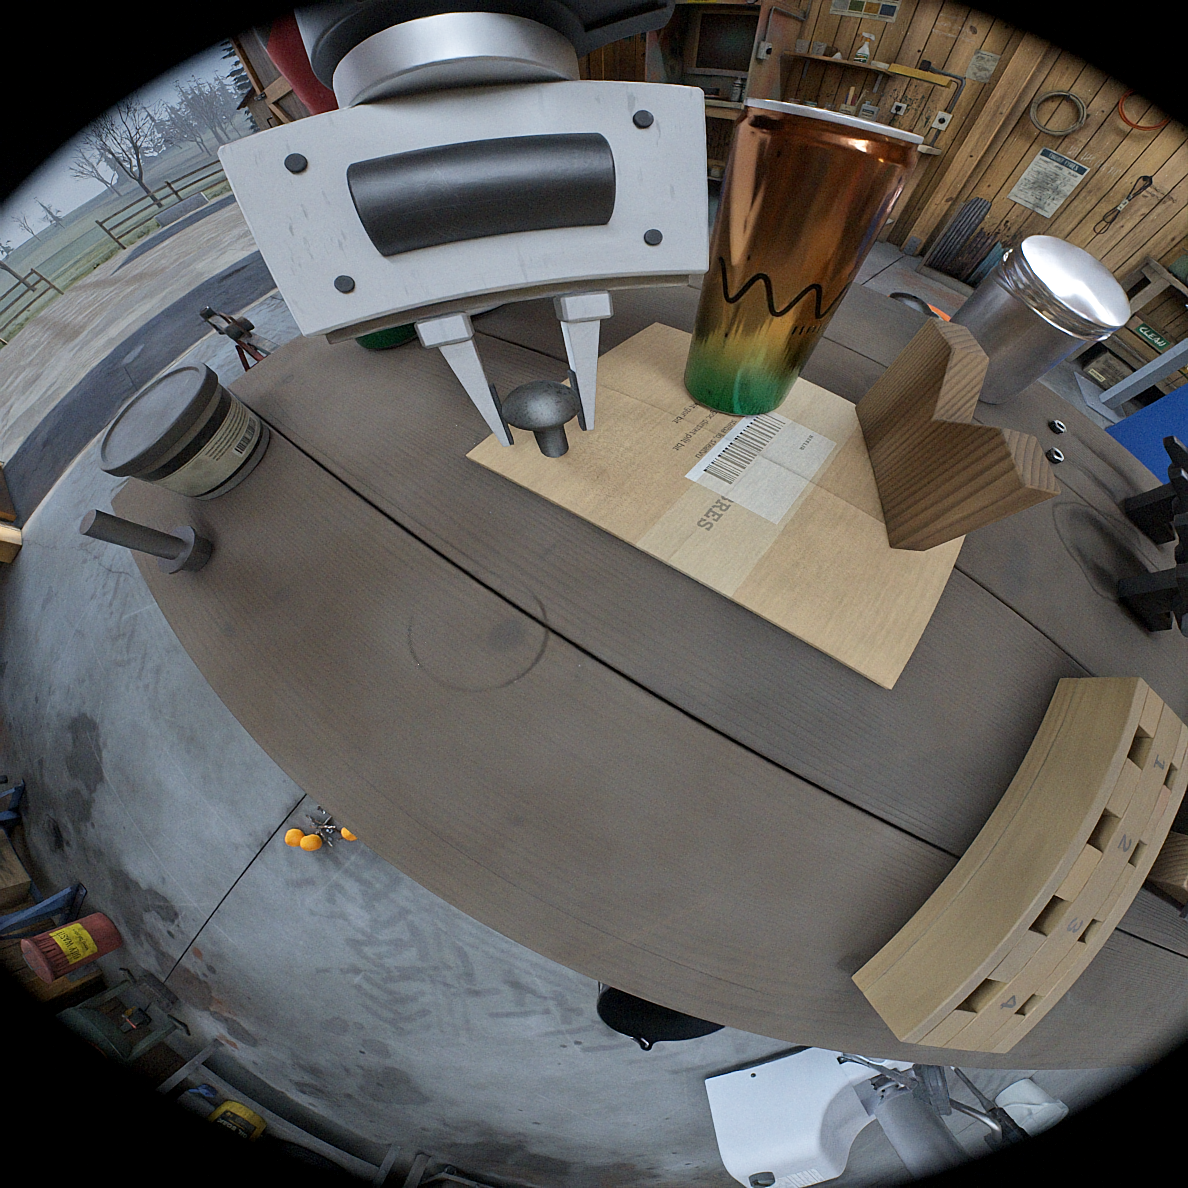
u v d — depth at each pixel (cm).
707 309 12.3
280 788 77.8
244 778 77.6
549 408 12.7
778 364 13.7
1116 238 85.8
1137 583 15.0
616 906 11.7
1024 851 9.7
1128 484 19.2
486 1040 54.7
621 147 6.0
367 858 73.7
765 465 17.2
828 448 17.6
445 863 12.0
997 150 82.5
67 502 105.4
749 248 8.7
